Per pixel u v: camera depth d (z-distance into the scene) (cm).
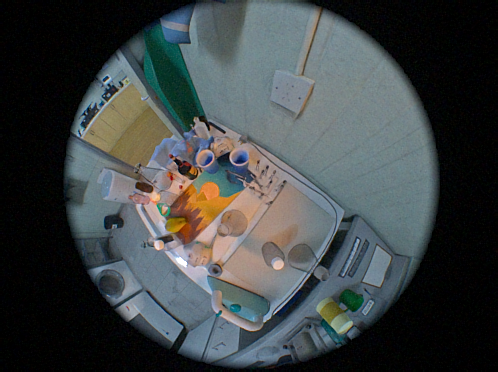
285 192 41.2
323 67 11.4
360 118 14.2
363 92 10.0
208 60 21.8
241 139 46.8
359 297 16.3
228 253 35.5
